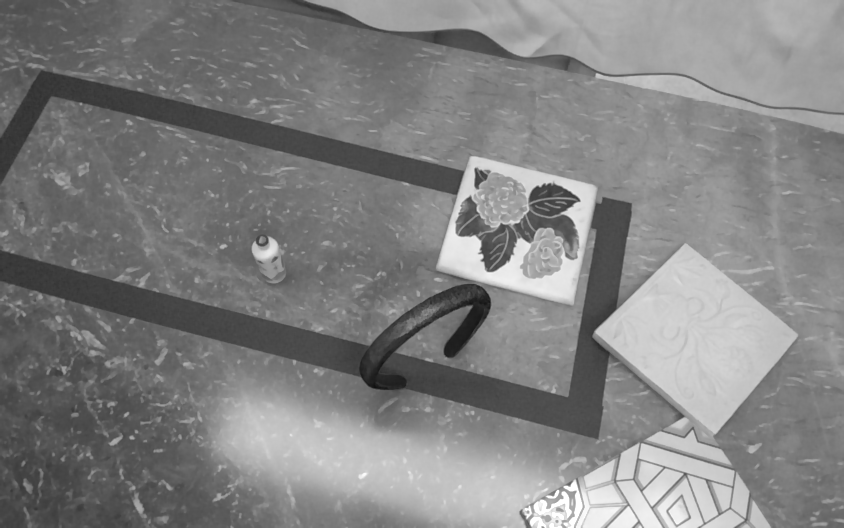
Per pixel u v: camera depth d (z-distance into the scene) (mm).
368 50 953
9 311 788
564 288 802
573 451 740
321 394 758
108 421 740
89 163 870
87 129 890
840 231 856
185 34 957
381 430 744
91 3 978
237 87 922
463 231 829
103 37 953
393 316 797
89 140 884
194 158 876
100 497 708
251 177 867
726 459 732
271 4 1093
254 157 879
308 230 839
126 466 722
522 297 810
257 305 798
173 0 982
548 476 728
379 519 707
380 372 769
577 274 810
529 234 829
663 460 730
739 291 805
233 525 701
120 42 950
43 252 819
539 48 938
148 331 782
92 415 742
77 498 707
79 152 876
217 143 886
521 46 936
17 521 695
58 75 925
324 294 806
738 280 825
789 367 783
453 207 850
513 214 839
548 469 731
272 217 845
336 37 961
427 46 958
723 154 898
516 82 937
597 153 894
